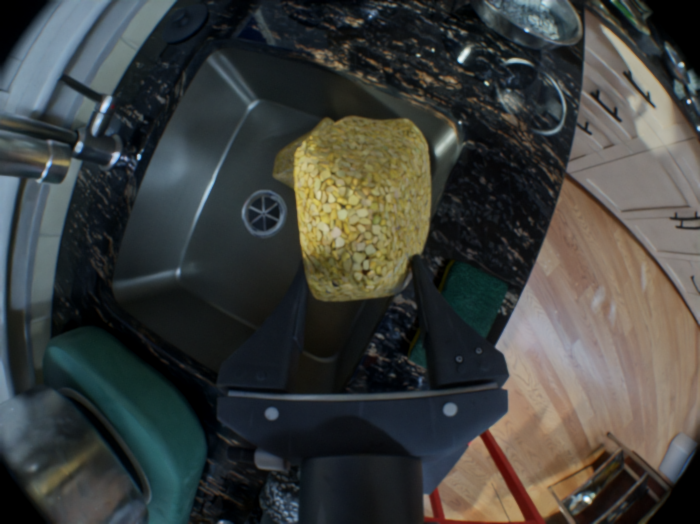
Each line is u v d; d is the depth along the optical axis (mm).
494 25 246
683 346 1139
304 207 157
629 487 856
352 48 298
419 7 288
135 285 428
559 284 1189
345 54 300
